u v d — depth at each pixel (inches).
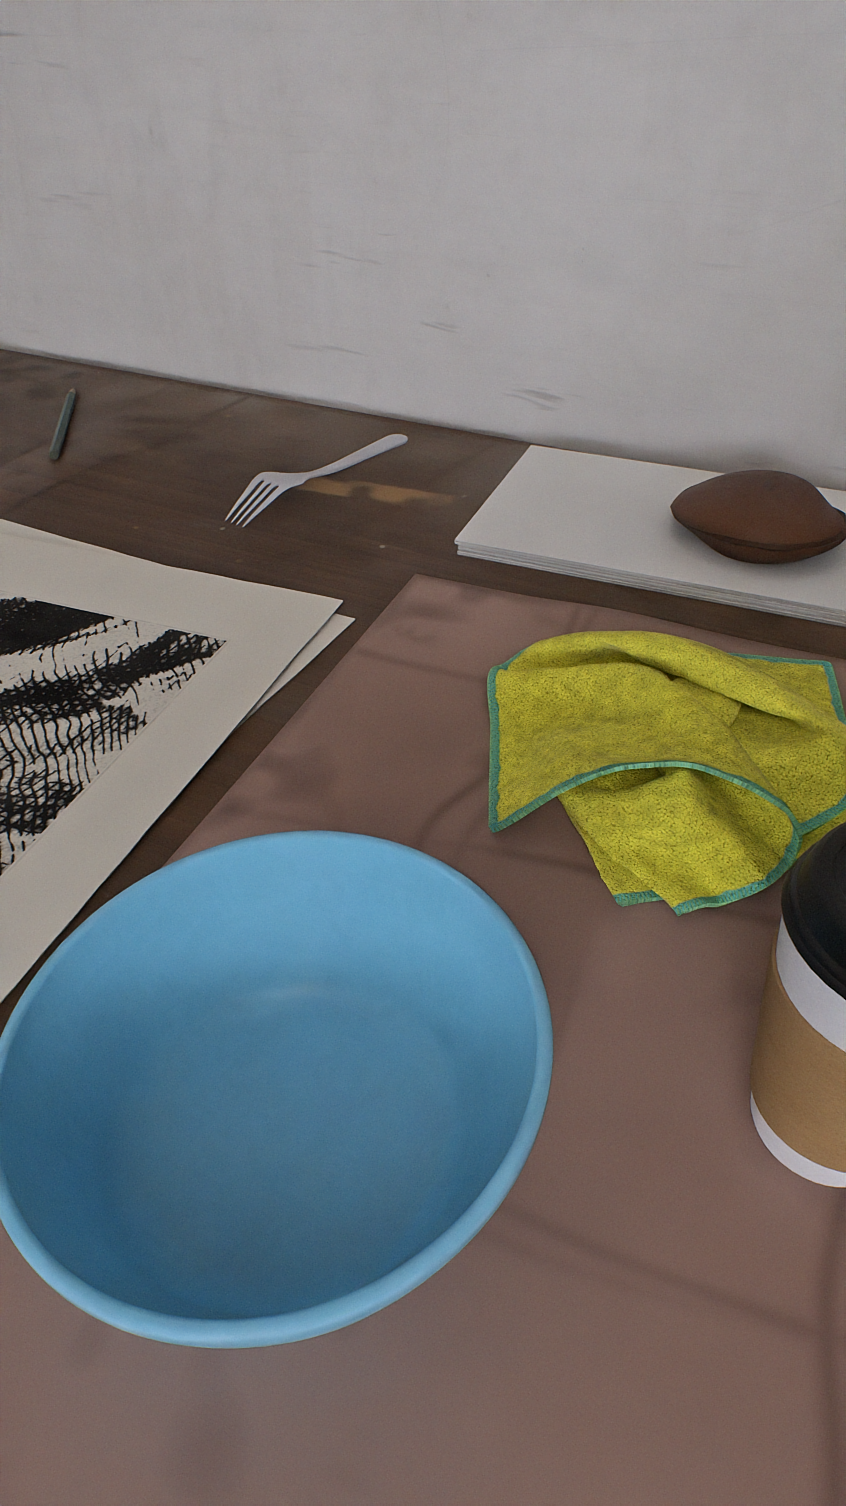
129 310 33.67
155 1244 11.11
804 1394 10.40
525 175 25.89
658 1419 10.24
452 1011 12.52
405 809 17.14
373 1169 11.84
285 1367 10.65
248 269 30.87
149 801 17.29
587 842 16.13
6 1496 9.81
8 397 32.03
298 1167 11.94
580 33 23.60
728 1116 12.78
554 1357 10.65
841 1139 11.01
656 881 15.35
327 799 17.37
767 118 22.95
